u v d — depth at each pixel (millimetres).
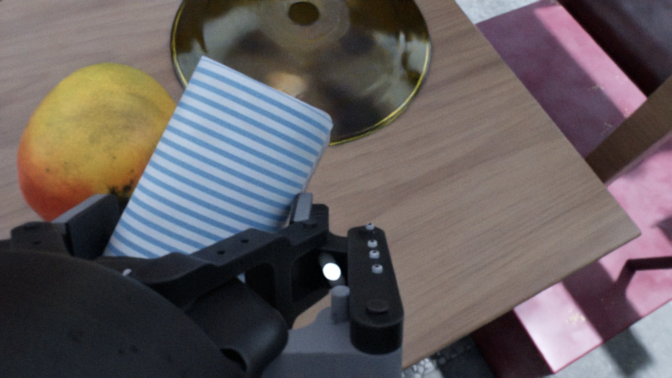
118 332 68
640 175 1043
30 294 66
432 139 480
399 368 108
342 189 448
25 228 154
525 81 1134
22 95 466
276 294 139
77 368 59
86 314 67
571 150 487
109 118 333
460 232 438
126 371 63
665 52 575
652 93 590
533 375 914
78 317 66
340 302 115
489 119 496
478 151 478
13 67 479
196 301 113
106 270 78
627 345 1139
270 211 185
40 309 64
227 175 177
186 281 110
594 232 449
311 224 156
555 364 853
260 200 181
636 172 1045
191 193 177
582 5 631
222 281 120
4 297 64
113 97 344
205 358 79
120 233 182
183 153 179
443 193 454
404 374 1074
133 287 78
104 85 349
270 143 179
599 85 1147
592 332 883
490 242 436
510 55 1167
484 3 1608
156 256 176
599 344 875
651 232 984
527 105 508
